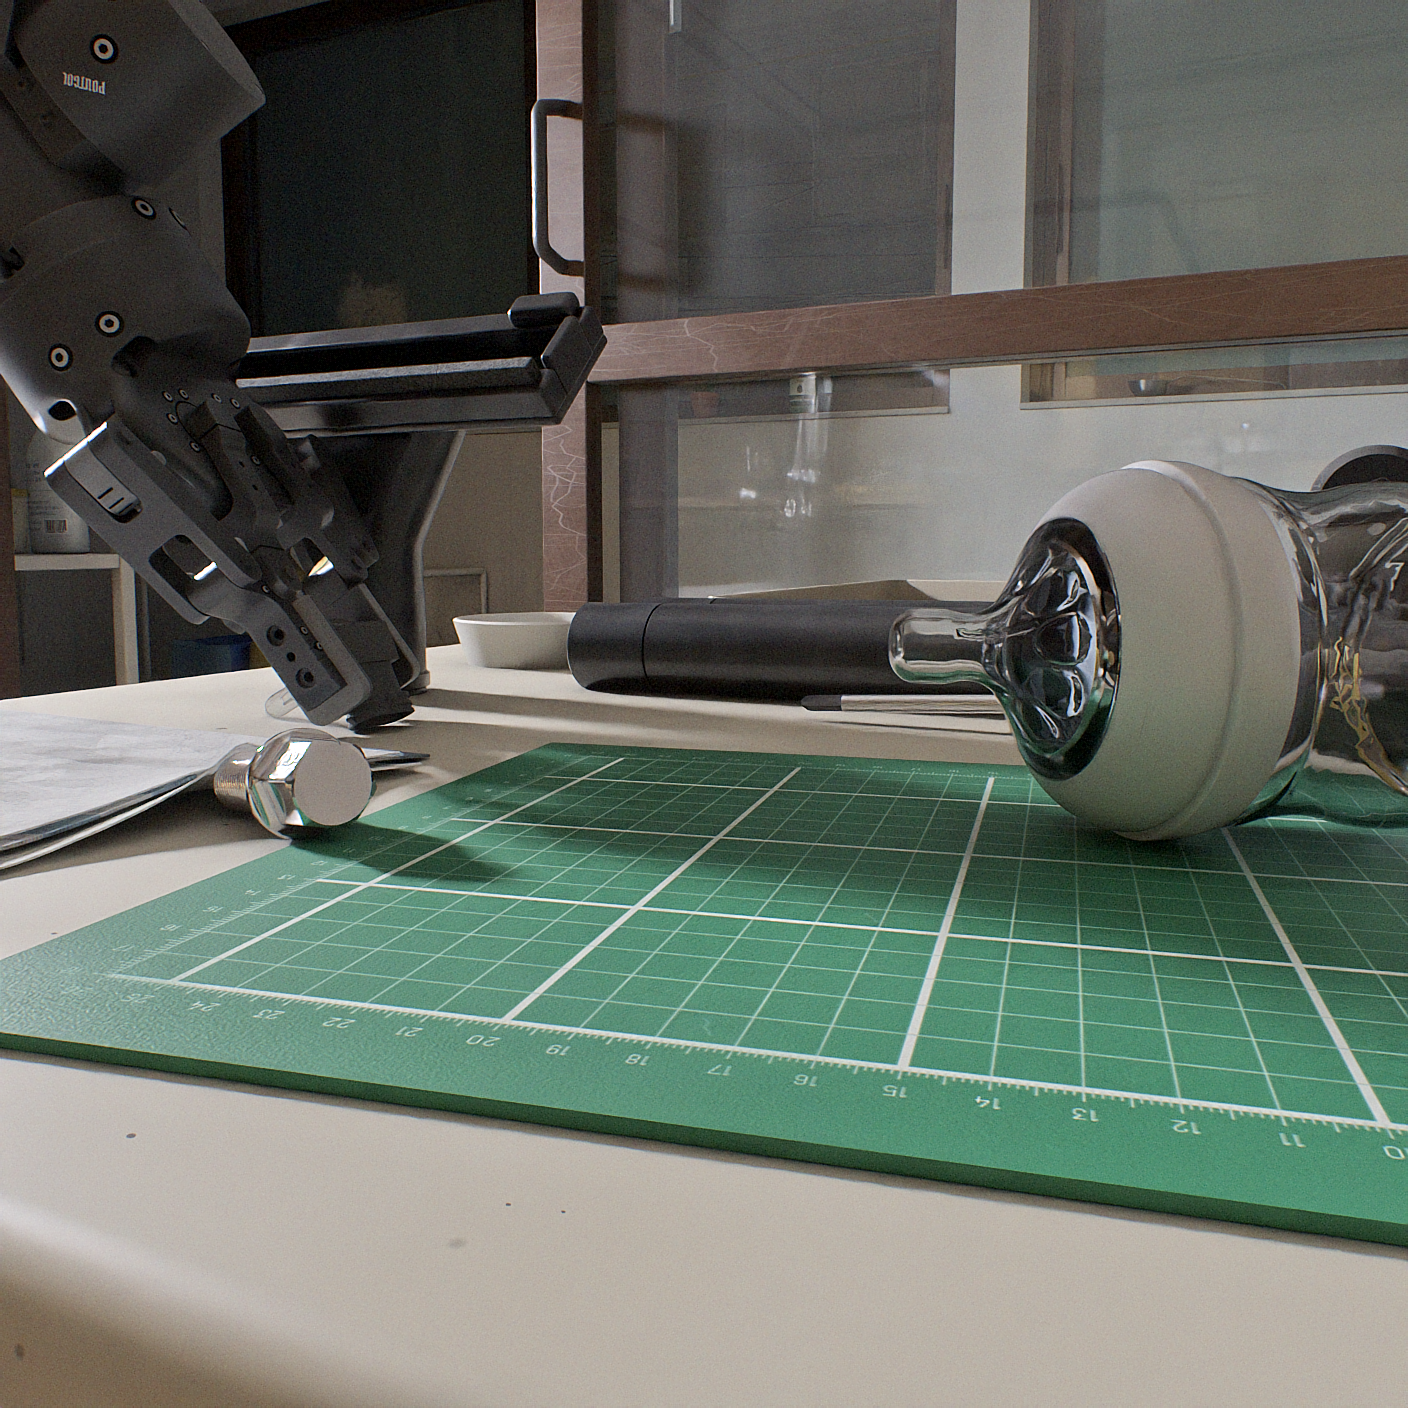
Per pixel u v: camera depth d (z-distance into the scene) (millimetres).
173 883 225
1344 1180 117
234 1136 130
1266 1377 92
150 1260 108
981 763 333
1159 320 904
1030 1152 122
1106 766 226
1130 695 218
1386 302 840
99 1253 110
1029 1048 147
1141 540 220
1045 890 213
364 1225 113
